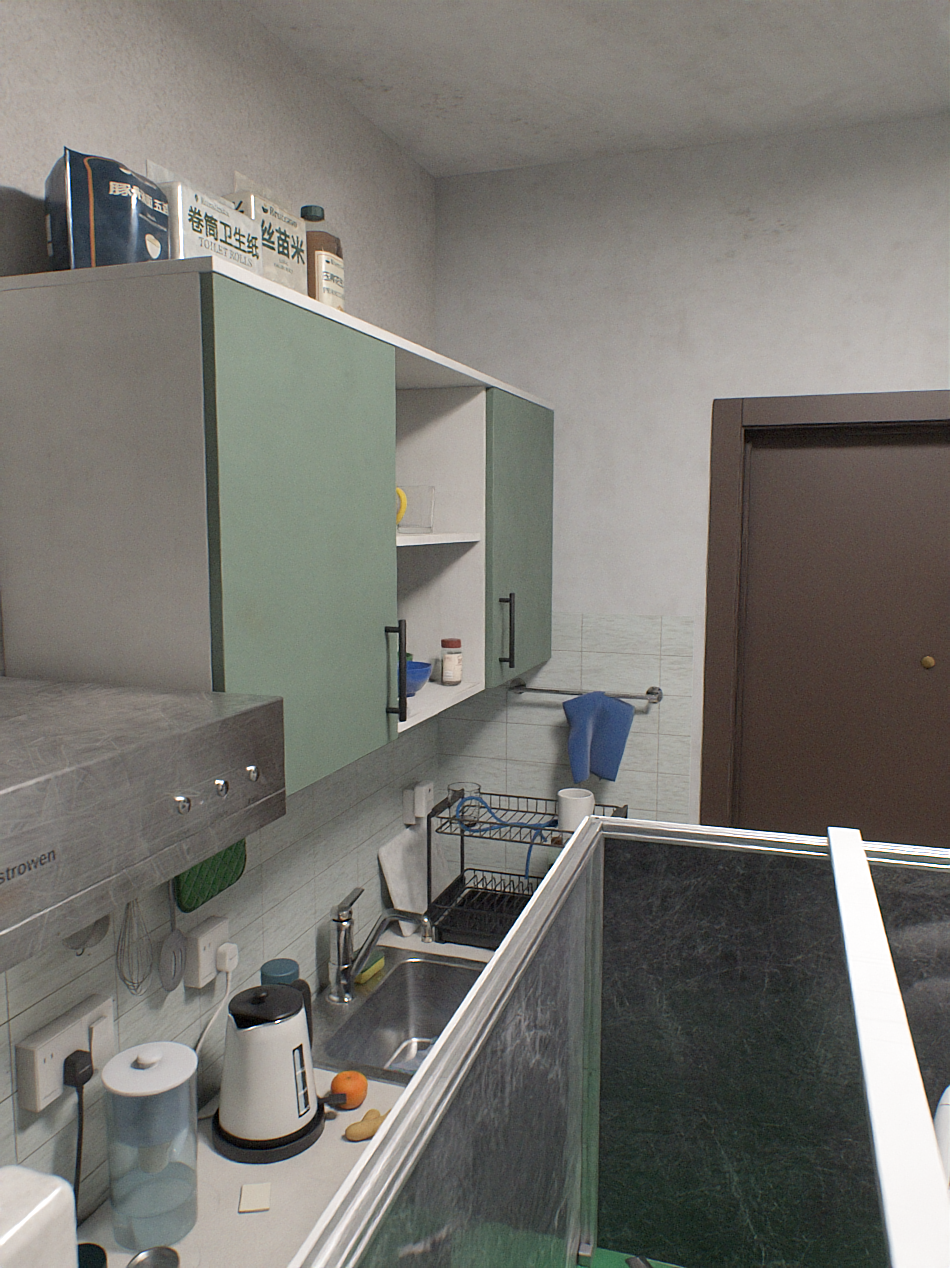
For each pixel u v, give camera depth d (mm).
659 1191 1300
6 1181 500
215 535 1080
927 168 2092
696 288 2278
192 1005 1606
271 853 1826
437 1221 724
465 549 2004
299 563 1244
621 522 2398
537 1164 1046
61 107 1258
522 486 2174
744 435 2301
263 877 1802
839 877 1013
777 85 1931
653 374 2333
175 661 1114
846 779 2382
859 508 2304
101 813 765
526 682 2524
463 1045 719
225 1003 1618
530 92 1965
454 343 2492
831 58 1818
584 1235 1320
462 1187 782
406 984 2162
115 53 1349
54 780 715
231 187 1623
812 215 2178
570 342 2391
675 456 2337
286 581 1215
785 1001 1220
